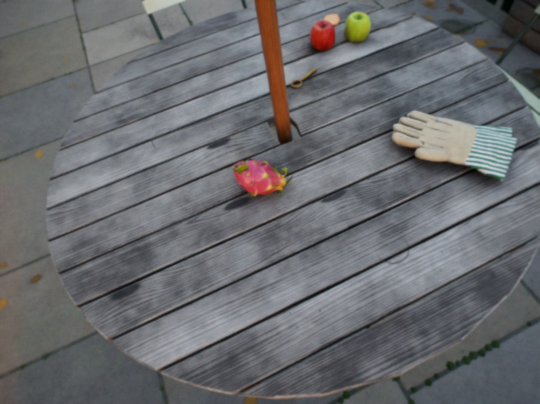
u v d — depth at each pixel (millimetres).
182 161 881
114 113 1005
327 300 660
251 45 1114
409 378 1207
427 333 611
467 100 895
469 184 762
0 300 1521
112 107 1025
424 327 617
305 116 921
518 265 658
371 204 761
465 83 928
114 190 853
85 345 1381
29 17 2835
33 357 1376
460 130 802
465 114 870
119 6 2788
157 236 772
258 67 1050
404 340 609
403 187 775
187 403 1235
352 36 1044
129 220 802
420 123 823
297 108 946
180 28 2529
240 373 607
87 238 787
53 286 1531
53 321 1446
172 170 868
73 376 1323
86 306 702
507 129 812
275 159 854
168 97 1018
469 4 2336
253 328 646
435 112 897
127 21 2655
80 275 739
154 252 751
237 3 2634
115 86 1079
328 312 648
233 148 887
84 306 702
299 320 645
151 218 798
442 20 2269
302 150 860
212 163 867
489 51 2063
